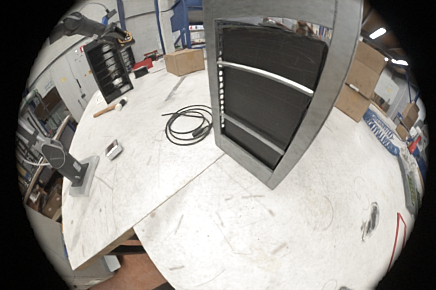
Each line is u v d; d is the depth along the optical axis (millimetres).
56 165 111
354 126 354
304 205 194
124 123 391
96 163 262
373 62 141
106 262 423
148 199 214
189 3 607
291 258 133
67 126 786
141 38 2468
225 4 69
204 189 231
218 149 292
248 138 206
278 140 157
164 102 458
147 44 2782
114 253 222
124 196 212
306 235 156
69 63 797
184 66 639
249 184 234
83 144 335
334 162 249
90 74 1511
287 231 168
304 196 206
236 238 171
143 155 287
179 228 181
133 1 1189
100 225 155
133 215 188
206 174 252
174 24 818
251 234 173
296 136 120
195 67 689
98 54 328
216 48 125
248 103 160
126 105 497
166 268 129
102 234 143
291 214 188
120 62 496
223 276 126
